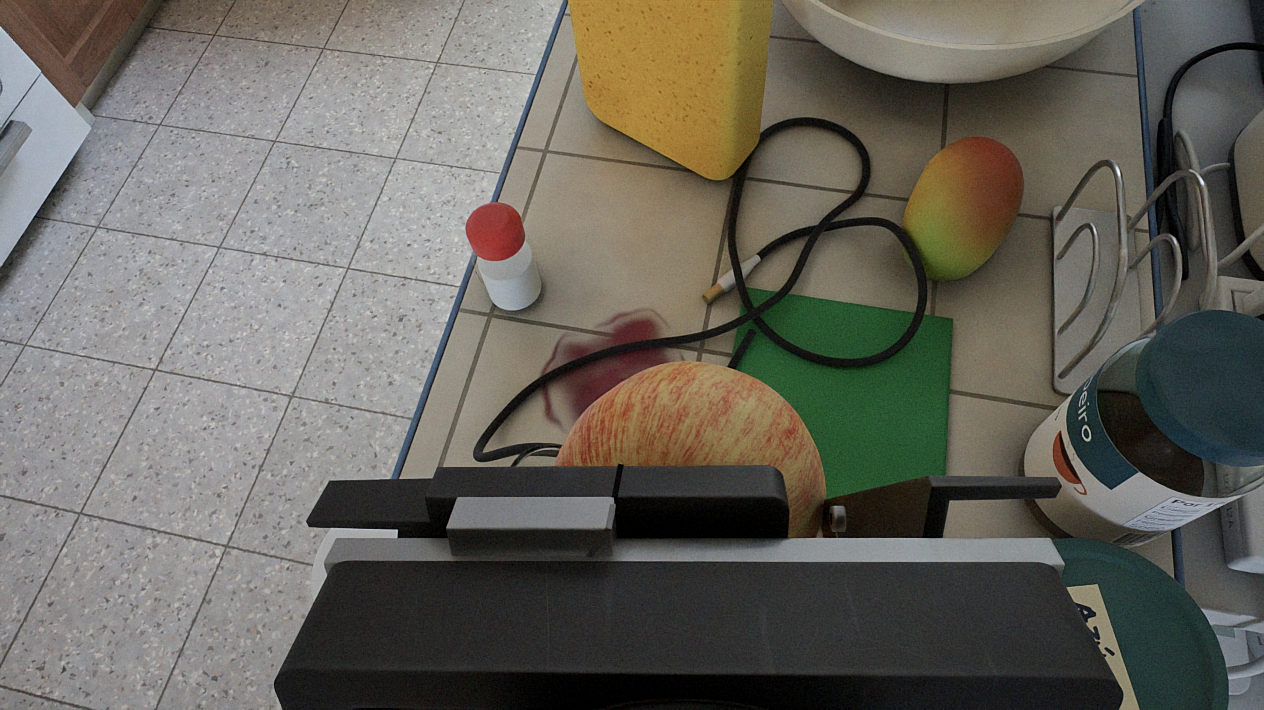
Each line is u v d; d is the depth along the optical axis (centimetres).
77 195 184.8
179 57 203.3
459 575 10.9
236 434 155.7
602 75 59.0
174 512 149.2
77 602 142.6
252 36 205.3
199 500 150.0
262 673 135.5
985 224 52.6
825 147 62.5
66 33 181.4
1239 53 67.5
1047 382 52.7
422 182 181.1
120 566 145.1
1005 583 10.4
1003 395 52.5
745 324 55.5
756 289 56.7
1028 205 59.0
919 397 52.4
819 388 53.1
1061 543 42.0
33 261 177.0
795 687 9.4
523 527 11.0
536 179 62.6
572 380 54.7
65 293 172.7
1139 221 57.9
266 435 155.2
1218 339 36.6
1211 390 35.5
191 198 182.6
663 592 10.5
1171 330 36.9
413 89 194.1
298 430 155.4
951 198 52.8
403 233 175.1
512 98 191.0
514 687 9.7
